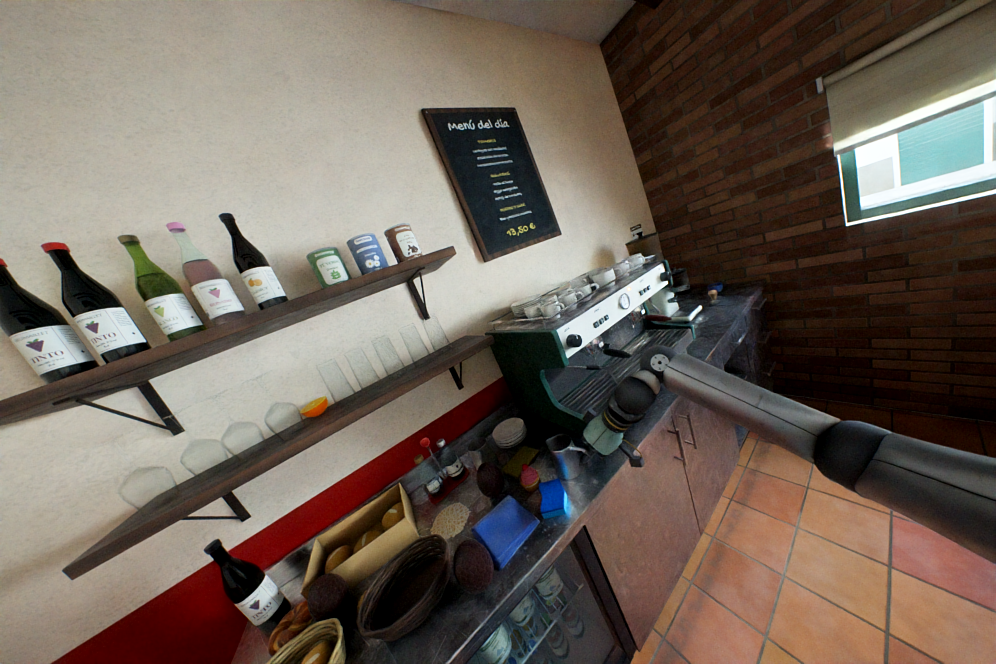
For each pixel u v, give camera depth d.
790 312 1.509
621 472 0.722
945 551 0.806
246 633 0.642
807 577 0.899
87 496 0.574
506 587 0.538
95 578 0.574
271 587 0.647
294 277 0.814
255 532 0.741
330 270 0.732
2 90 0.517
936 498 0.192
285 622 0.609
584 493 0.688
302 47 0.823
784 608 0.855
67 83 0.566
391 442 0.958
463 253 1.127
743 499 1.238
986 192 0.894
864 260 1.191
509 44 1.278
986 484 0.168
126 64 0.617
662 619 0.962
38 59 0.542
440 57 1.082
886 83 0.936
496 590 0.539
